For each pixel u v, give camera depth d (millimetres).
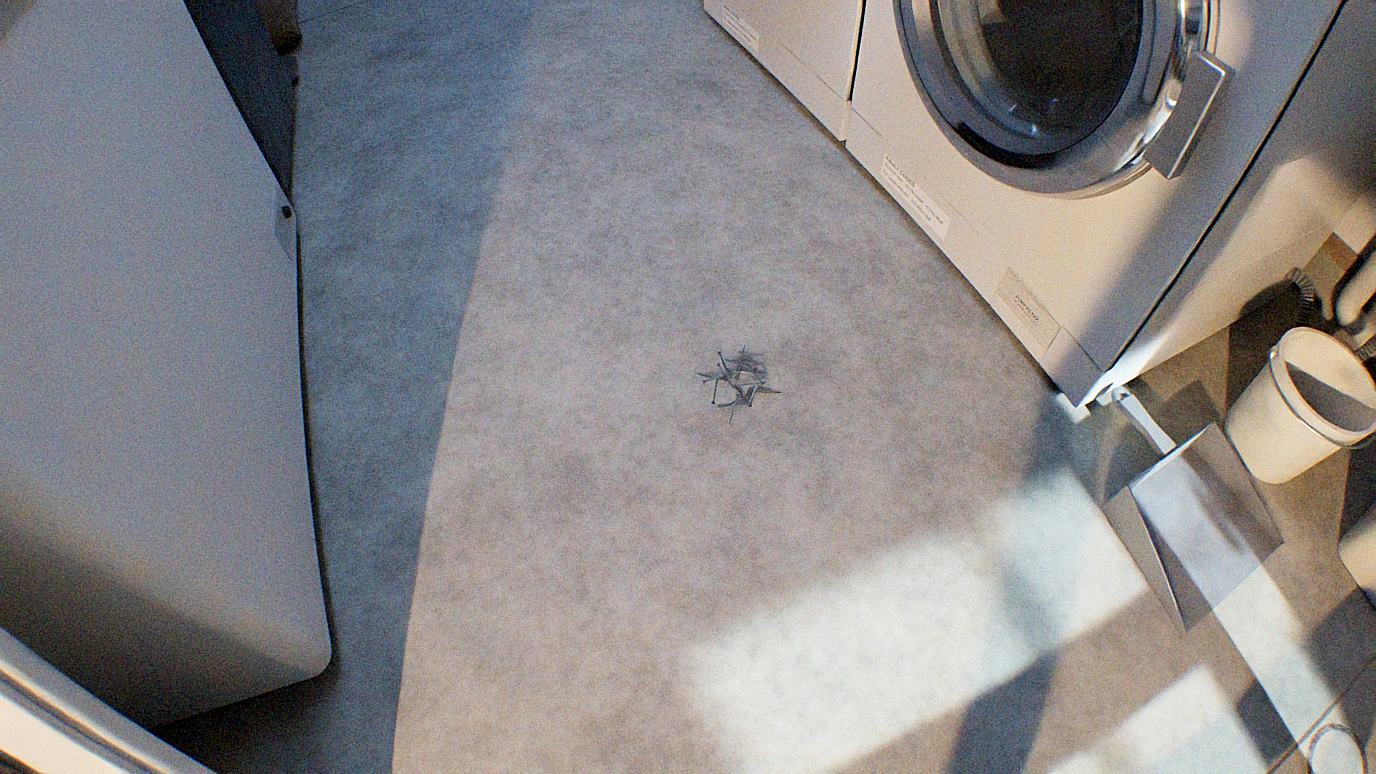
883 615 797
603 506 893
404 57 1650
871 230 1192
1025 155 804
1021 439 935
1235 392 969
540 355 1043
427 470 928
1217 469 876
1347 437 710
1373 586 728
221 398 685
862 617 797
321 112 1512
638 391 1000
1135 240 727
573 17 1729
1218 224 636
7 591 376
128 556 433
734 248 1170
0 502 322
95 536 401
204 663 584
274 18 1721
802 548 852
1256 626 744
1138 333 793
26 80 415
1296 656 712
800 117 1405
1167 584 761
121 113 588
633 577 835
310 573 762
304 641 675
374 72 1613
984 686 738
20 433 345
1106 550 828
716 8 1606
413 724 725
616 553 854
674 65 1547
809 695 744
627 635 792
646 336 1060
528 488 910
